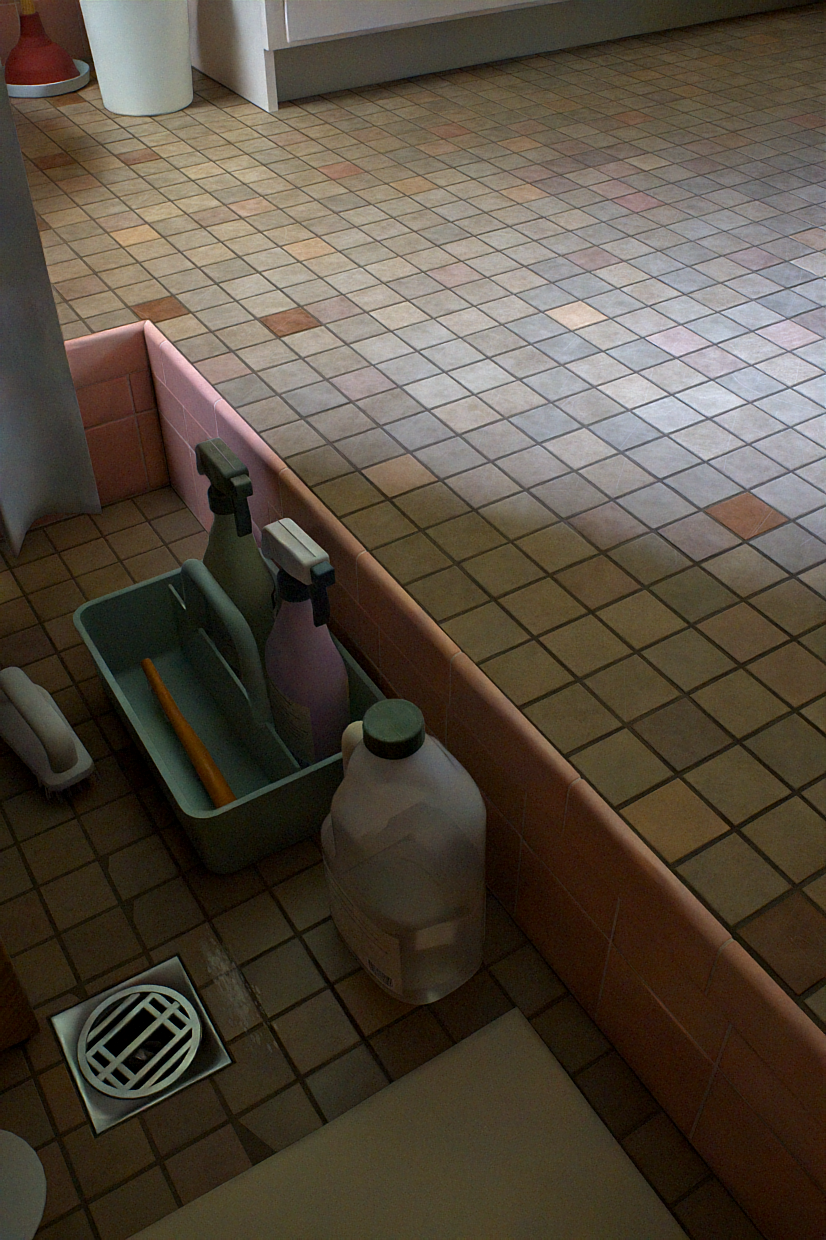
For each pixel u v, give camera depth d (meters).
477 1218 0.785
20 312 1.080
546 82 2.000
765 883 0.726
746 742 0.818
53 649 1.231
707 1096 0.775
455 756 0.951
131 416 1.376
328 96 1.951
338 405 1.174
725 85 1.981
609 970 0.838
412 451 1.110
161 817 1.060
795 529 1.008
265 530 0.932
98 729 1.144
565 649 0.893
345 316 1.325
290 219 1.544
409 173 1.670
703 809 0.772
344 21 1.835
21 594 1.298
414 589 0.950
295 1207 0.793
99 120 1.868
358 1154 0.820
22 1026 0.868
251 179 1.658
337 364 1.240
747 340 1.274
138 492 1.443
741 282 1.386
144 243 1.489
